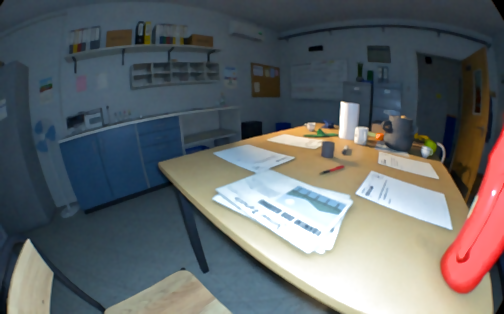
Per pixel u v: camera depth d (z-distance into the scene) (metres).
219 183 0.503
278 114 4.071
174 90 2.311
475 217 0.082
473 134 0.896
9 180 0.576
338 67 2.781
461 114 1.221
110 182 1.489
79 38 0.982
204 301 0.400
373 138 1.015
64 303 0.395
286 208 0.360
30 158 0.879
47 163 1.202
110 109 1.743
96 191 1.381
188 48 2.074
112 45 1.326
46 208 1.044
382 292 0.145
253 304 0.728
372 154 0.696
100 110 1.423
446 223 0.203
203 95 2.663
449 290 0.080
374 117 2.079
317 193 0.408
